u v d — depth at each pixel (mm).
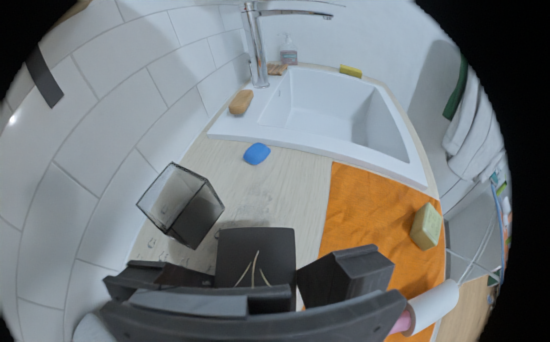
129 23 82
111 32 71
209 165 300
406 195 202
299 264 198
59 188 111
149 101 206
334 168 251
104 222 193
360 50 347
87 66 79
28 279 54
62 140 98
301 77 478
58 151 97
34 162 65
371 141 436
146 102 202
